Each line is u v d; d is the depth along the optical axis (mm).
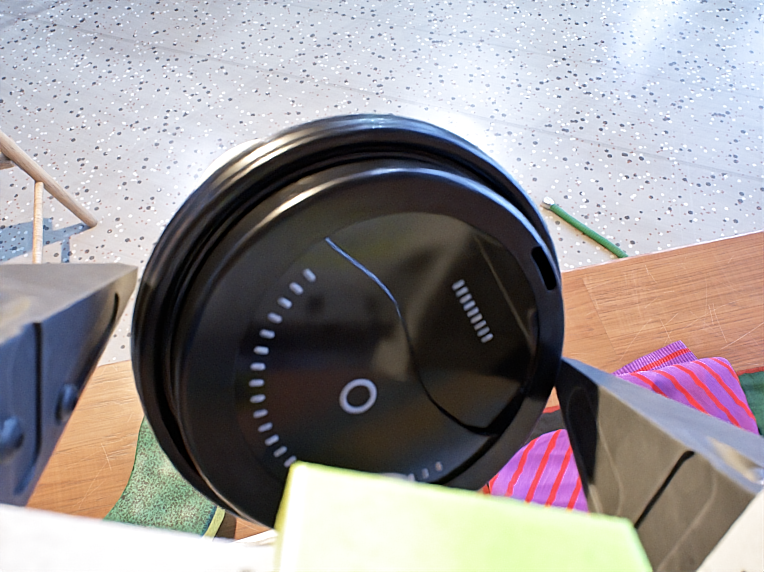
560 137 1596
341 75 1732
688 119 1613
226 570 51
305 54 1779
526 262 124
